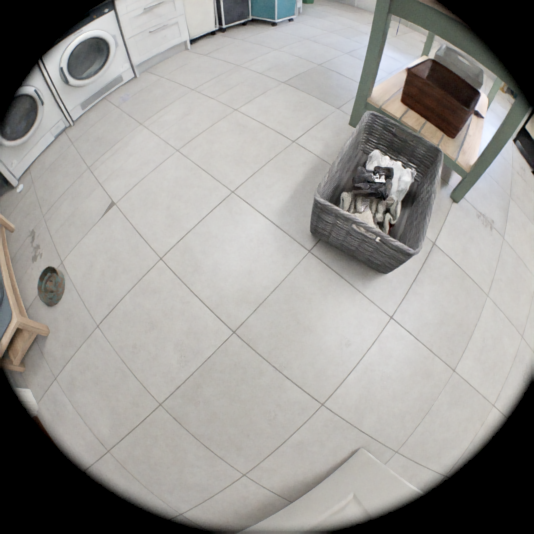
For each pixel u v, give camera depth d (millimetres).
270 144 1257
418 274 988
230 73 1560
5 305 644
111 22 1059
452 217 1099
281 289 973
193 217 1094
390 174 945
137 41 1361
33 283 959
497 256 1012
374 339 891
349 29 2063
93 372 816
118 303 944
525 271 969
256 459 710
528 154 1291
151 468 659
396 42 2016
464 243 1043
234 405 801
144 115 1399
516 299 910
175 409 785
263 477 673
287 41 1816
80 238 1061
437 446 669
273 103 1398
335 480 601
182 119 1357
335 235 943
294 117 1344
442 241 1047
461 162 971
